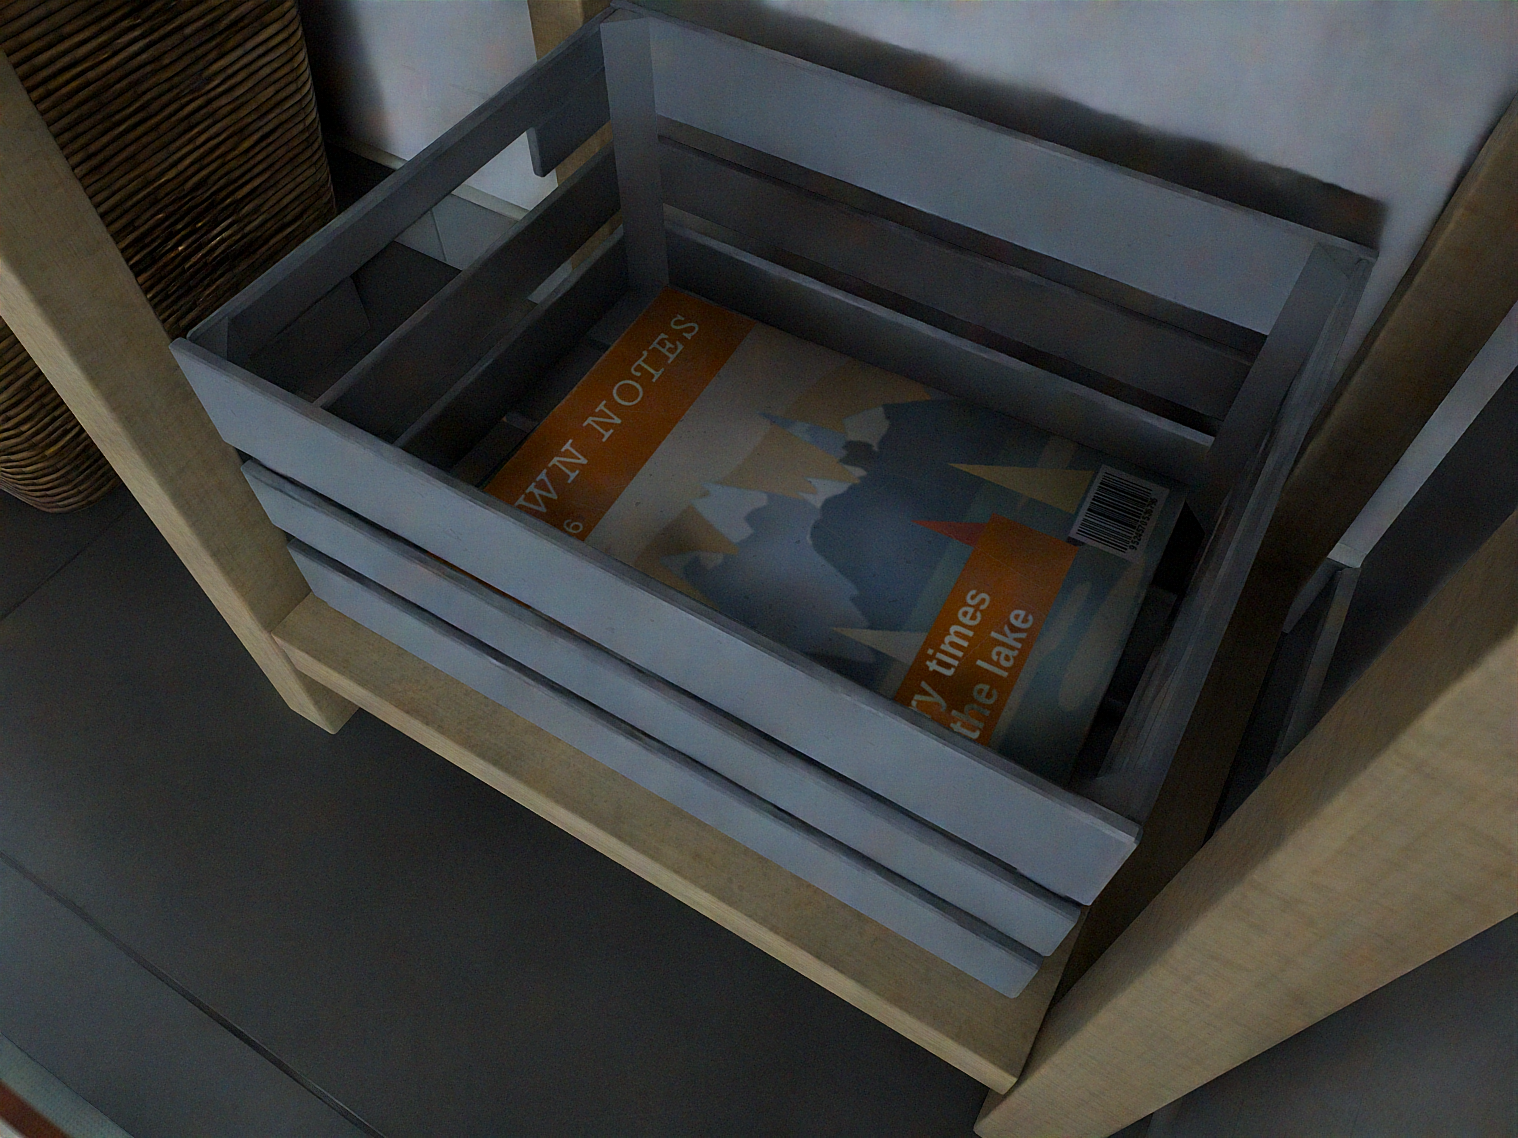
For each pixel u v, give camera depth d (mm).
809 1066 475
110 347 354
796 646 448
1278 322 422
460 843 531
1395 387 414
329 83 707
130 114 543
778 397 527
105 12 507
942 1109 466
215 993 490
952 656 445
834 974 404
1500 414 428
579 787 440
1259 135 427
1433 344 394
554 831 535
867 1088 470
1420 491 498
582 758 448
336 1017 485
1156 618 475
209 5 554
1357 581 538
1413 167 406
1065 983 400
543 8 497
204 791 545
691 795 406
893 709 283
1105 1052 309
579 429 514
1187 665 293
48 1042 478
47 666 584
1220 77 419
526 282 506
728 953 502
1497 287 368
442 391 702
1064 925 317
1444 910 180
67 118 514
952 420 519
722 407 523
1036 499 492
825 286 540
